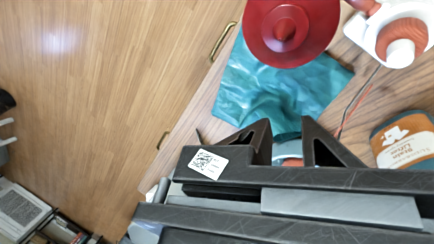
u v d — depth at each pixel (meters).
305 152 0.102
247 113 0.455
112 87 1.657
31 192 3.751
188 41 1.237
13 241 3.393
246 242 0.067
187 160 0.090
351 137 0.414
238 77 0.415
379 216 0.058
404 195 0.059
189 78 1.367
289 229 0.062
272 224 0.064
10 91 2.217
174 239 0.075
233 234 0.066
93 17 1.379
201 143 0.543
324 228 0.059
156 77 1.456
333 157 0.099
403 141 0.317
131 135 1.892
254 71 0.407
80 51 1.576
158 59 1.374
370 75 0.348
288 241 0.060
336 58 0.352
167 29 1.244
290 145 0.404
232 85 0.423
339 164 0.096
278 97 0.406
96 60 1.567
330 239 0.057
